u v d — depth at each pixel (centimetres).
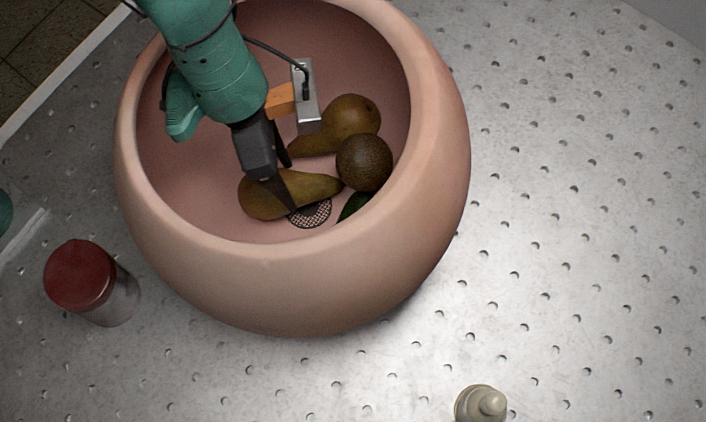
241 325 73.3
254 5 81.6
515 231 95.6
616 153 99.2
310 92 75.3
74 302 81.2
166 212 64.4
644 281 93.8
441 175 67.4
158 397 89.2
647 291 92.1
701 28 101.5
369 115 90.7
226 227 94.0
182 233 63.7
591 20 107.3
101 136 102.7
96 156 101.6
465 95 103.1
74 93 105.5
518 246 94.9
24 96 197.1
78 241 83.9
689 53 104.9
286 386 89.3
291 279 64.3
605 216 96.0
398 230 65.4
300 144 94.7
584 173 98.3
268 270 63.5
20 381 90.2
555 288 92.7
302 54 93.1
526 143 100.2
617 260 94.8
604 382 88.1
